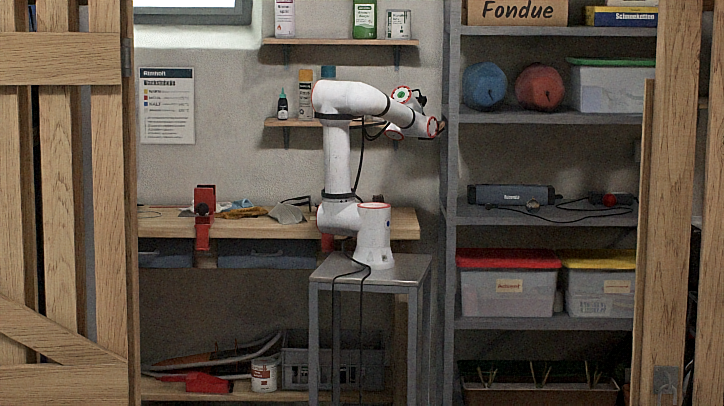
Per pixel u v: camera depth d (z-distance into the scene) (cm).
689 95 202.4
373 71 505.8
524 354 525.5
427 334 459.8
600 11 463.3
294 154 511.1
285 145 509.6
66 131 197.1
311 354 423.6
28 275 206.8
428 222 516.6
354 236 438.2
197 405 528.3
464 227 516.3
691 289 479.7
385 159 511.9
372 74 506.0
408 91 464.7
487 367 520.4
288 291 521.0
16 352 201.3
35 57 192.3
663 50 201.3
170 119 507.5
